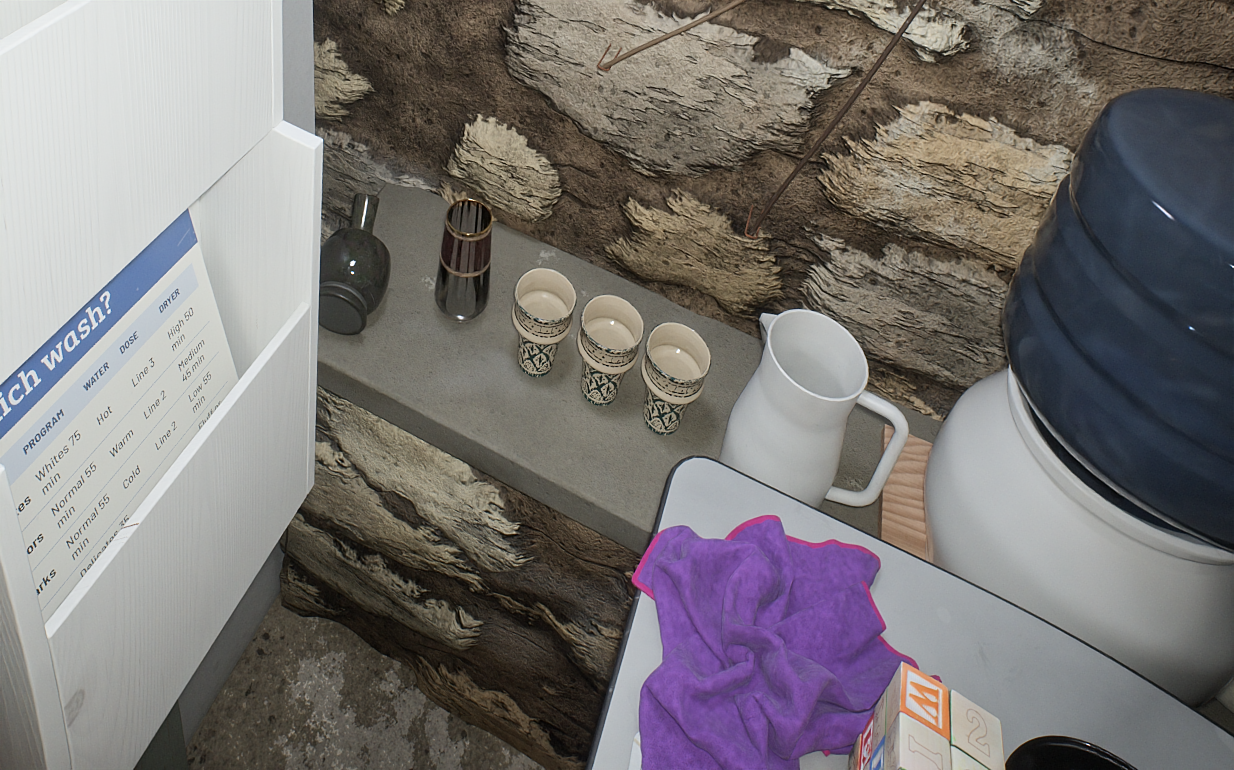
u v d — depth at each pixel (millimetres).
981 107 951
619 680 673
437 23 1184
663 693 644
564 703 1231
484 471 1045
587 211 1232
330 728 1294
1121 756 696
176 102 495
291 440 721
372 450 1120
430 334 1132
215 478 609
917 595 758
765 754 614
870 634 711
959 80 947
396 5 1214
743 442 954
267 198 641
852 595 725
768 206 1029
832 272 1099
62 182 428
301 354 687
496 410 1059
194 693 1220
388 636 1348
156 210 508
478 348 1125
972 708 572
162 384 650
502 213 1302
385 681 1352
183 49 487
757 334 1210
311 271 658
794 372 1007
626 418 1076
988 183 964
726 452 992
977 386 925
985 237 988
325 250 1097
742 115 1047
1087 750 623
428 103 1265
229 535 660
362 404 1086
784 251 1127
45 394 554
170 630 613
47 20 392
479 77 1209
